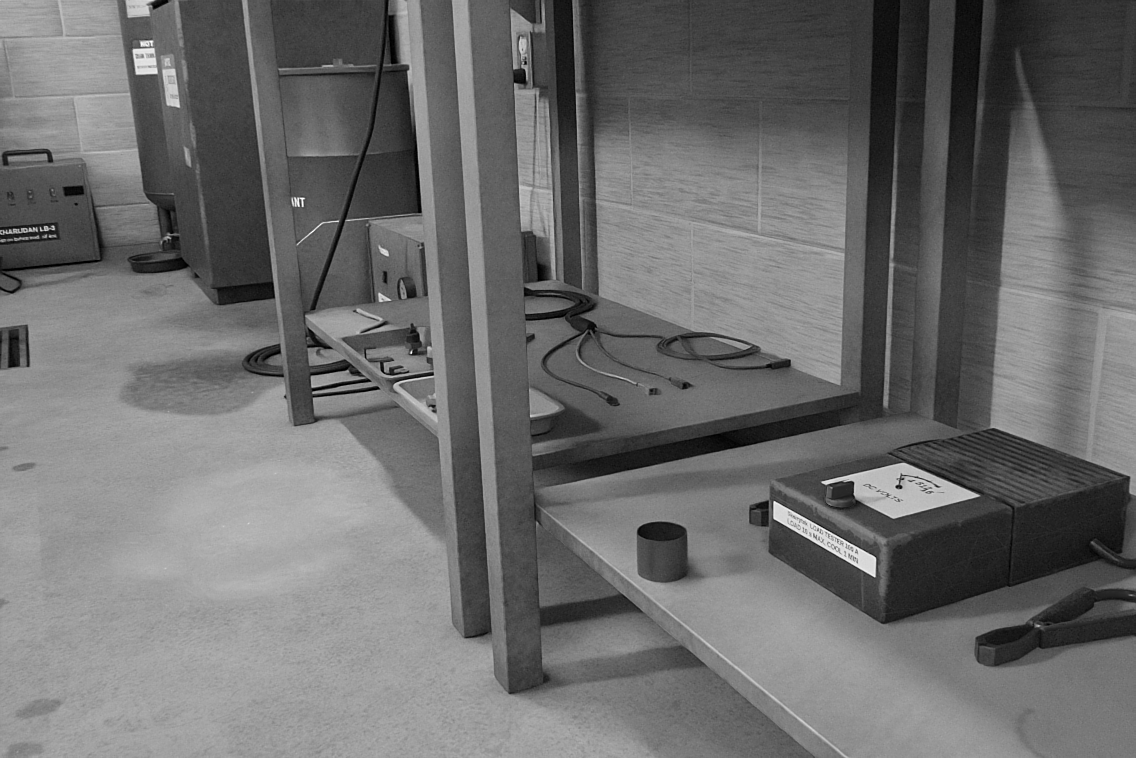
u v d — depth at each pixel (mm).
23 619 1339
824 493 921
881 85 1326
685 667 1179
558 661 1201
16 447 1965
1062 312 1212
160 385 2318
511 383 1060
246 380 2333
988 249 1293
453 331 1162
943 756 690
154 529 1589
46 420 2113
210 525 1595
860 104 1340
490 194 1006
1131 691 750
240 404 2167
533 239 2390
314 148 2728
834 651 814
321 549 1502
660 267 1991
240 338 2699
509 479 1083
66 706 1151
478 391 1083
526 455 1085
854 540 861
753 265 1728
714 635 843
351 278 2686
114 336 2770
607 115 2084
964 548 865
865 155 1346
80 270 3729
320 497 1683
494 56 978
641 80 1950
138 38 3633
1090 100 1140
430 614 1314
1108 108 1124
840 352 1567
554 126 2121
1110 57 1111
